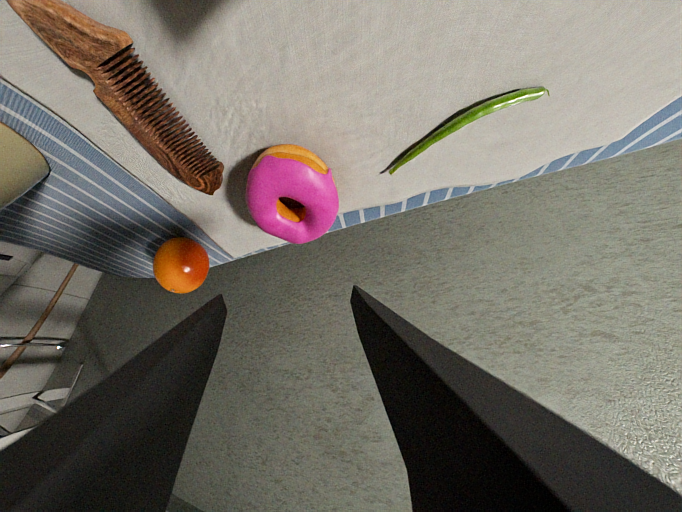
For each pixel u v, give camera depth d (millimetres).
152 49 85
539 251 232
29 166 114
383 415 230
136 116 105
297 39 91
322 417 255
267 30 87
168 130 117
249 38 89
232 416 305
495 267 249
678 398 141
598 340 171
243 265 465
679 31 85
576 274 202
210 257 293
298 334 326
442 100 116
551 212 244
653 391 145
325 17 84
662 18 80
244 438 281
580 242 213
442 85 109
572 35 82
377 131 136
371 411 237
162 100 107
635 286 175
